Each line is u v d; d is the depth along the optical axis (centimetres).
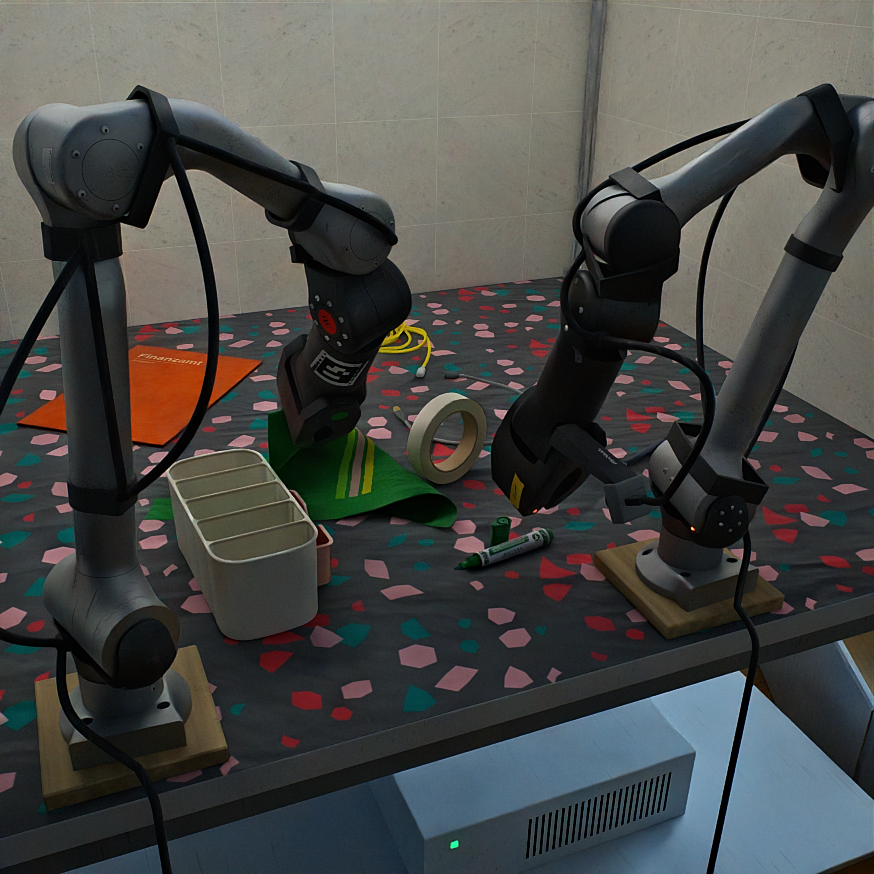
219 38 155.7
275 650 92.4
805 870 133.6
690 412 141.7
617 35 175.1
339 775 84.8
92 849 77.7
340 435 101.7
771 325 89.0
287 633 94.7
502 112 179.7
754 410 91.8
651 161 84.4
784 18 137.4
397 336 165.7
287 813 141.0
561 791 129.4
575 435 89.8
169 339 164.6
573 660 91.8
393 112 171.8
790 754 152.9
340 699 86.6
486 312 179.4
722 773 149.1
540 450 93.6
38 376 149.7
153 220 163.8
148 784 73.7
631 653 92.9
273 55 160.0
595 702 94.0
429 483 121.7
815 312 141.1
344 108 168.2
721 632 95.9
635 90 172.8
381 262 80.0
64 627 76.9
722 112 152.6
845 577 104.8
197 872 131.8
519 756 134.9
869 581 104.2
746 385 91.0
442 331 170.1
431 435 116.4
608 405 143.5
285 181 69.5
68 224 64.5
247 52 158.2
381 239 78.8
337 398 94.5
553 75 180.5
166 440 129.9
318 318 83.5
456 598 100.3
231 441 131.2
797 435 135.5
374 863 133.5
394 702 86.3
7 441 130.1
